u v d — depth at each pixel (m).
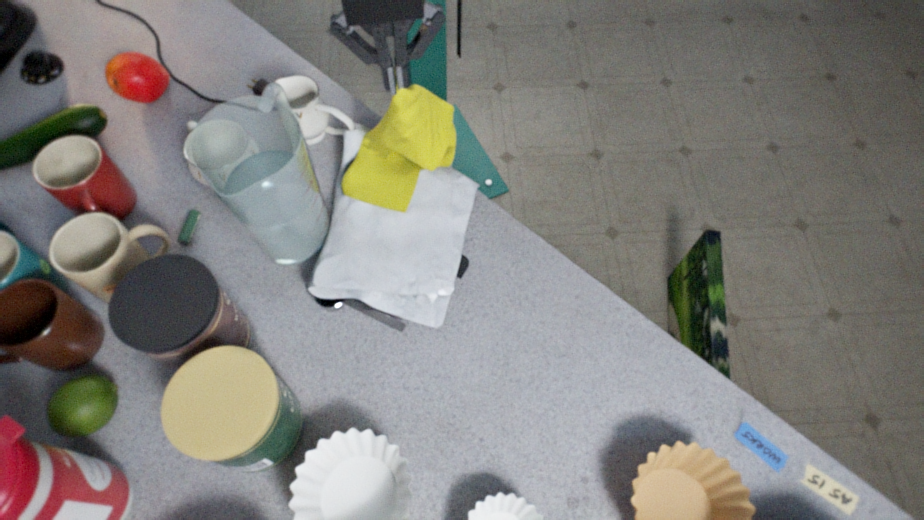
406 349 0.727
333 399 0.698
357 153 0.806
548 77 2.145
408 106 0.705
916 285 1.795
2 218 0.799
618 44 2.226
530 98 2.099
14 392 0.695
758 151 2.012
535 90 2.116
